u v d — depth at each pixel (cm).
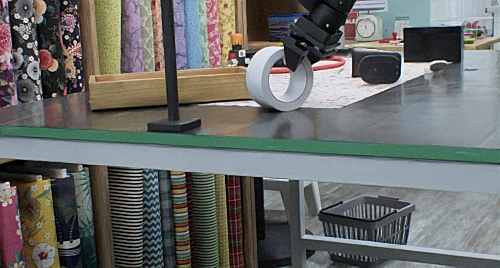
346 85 159.8
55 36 182.3
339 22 124.8
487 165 92.7
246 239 271.2
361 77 159.4
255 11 310.4
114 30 203.0
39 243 183.8
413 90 147.8
